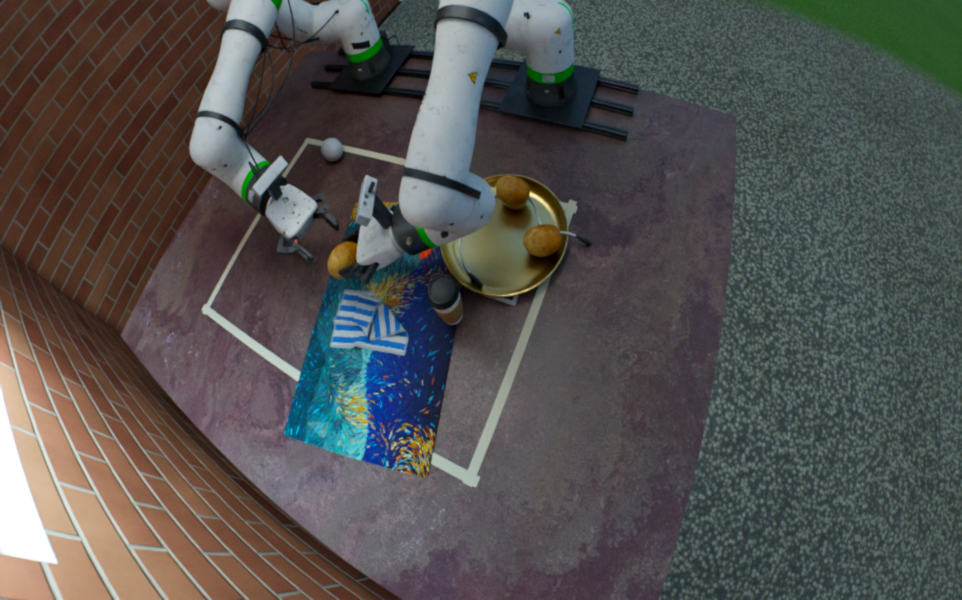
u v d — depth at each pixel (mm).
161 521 477
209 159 724
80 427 513
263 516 821
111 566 296
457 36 559
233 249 1108
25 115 927
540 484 697
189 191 1868
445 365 827
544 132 1068
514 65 1199
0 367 398
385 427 791
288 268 1027
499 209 972
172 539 456
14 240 993
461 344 846
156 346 1011
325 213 895
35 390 462
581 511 662
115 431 630
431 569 659
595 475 685
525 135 1075
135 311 1099
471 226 717
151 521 454
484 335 845
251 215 1155
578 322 819
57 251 1209
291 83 1465
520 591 618
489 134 1100
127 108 1396
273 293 1000
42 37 894
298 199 875
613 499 660
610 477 678
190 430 1066
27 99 916
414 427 781
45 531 245
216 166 756
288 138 1290
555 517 666
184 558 434
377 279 951
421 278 929
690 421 689
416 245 775
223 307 1017
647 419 709
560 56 954
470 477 724
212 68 1783
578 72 1122
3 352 443
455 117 579
